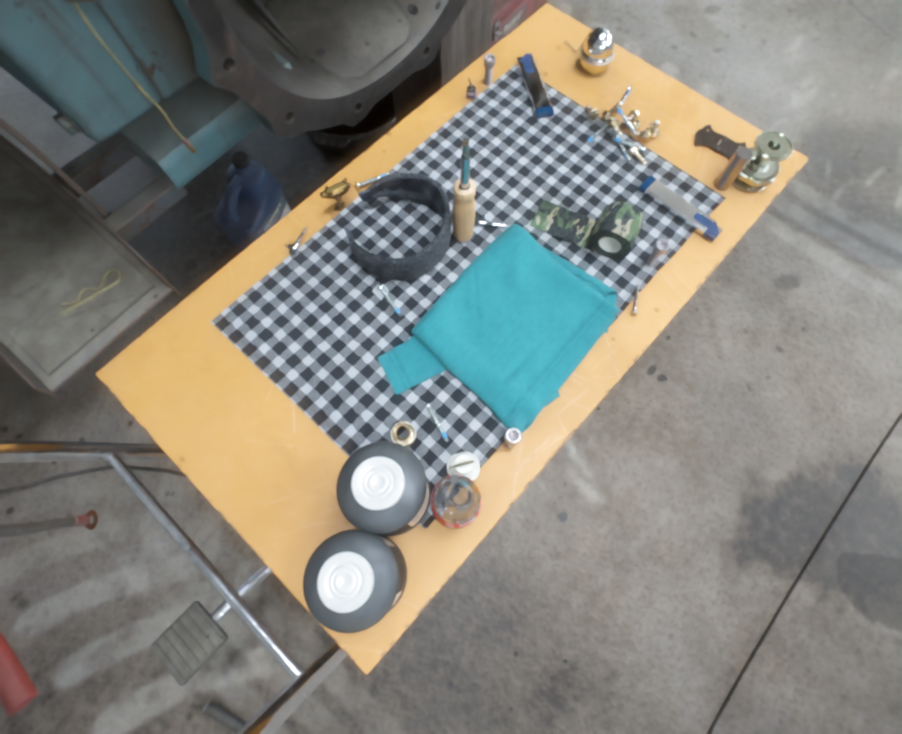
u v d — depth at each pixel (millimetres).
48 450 611
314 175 1724
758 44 1907
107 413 1453
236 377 656
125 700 1220
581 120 791
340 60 815
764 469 1386
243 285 700
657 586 1291
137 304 675
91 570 1314
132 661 1245
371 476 487
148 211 742
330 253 715
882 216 1651
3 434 1435
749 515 1346
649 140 778
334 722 1198
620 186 749
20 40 532
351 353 665
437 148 775
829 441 1410
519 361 652
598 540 1328
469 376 639
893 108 1788
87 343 656
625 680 1222
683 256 710
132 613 1279
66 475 608
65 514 1361
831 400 1449
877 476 1378
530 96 796
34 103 1831
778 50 1894
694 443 1411
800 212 1661
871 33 1895
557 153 770
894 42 1875
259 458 621
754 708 1204
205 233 1651
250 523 596
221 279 704
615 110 795
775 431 1420
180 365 662
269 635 627
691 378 1474
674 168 759
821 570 1300
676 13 1968
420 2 848
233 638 1259
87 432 1435
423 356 660
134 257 699
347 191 710
